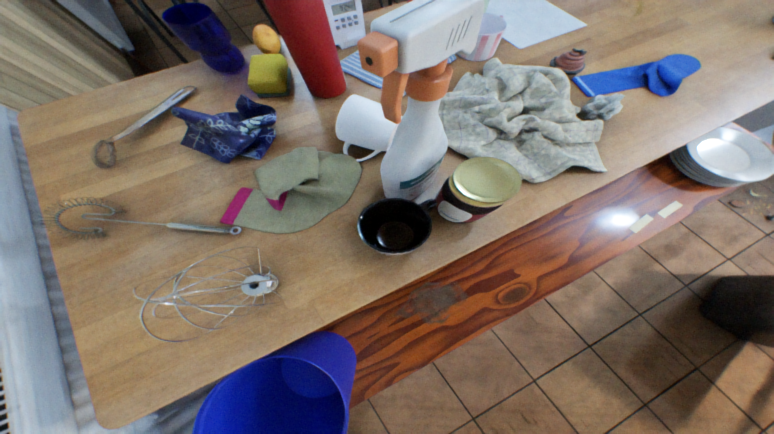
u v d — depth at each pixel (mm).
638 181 686
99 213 350
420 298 564
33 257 363
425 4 107
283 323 297
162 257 327
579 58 399
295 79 454
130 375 276
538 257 603
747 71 467
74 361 329
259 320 298
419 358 519
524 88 386
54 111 422
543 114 374
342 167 376
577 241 619
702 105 434
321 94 426
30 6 932
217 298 307
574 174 379
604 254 606
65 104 428
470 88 408
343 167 376
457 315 552
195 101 432
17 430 258
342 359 424
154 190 365
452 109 406
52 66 814
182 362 281
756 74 464
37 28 881
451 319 548
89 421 306
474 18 127
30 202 412
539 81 371
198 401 428
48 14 1004
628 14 534
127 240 335
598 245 615
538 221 639
